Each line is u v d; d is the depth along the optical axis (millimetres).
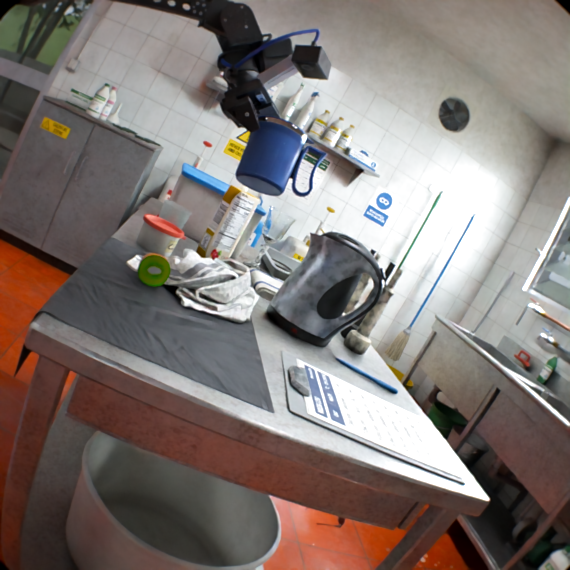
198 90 3154
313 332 997
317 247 1012
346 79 3272
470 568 2029
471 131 3506
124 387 539
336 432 663
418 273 3772
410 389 4068
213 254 1201
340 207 3534
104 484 1116
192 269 868
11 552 618
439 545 2149
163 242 1025
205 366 649
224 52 774
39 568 783
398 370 3890
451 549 2153
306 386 731
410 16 3023
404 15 3060
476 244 3778
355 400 812
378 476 628
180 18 2980
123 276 799
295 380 732
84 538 833
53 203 2758
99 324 593
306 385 735
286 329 998
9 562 627
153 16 2945
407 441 751
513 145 3585
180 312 787
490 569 1820
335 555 1749
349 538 1906
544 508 1762
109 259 838
